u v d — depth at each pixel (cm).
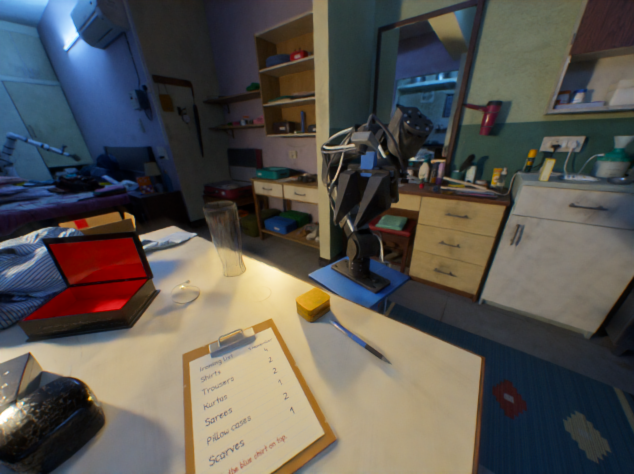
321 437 28.8
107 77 294.3
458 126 160.5
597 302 119.7
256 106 266.6
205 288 58.8
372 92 187.5
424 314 149.6
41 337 44.7
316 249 240.1
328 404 32.6
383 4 162.3
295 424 30.0
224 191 267.8
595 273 116.2
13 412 27.7
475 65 145.9
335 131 161.5
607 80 118.5
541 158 143.5
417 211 159.5
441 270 162.8
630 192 99.3
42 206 236.8
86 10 219.4
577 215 112.5
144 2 218.6
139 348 42.2
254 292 56.7
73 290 53.3
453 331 135.6
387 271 72.9
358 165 42.7
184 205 293.3
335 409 31.9
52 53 390.0
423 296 166.2
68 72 376.8
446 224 149.7
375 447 27.9
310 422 30.2
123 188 284.9
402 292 171.0
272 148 275.7
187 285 60.2
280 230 245.4
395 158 43.8
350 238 65.4
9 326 48.1
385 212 216.7
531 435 88.3
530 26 127.3
